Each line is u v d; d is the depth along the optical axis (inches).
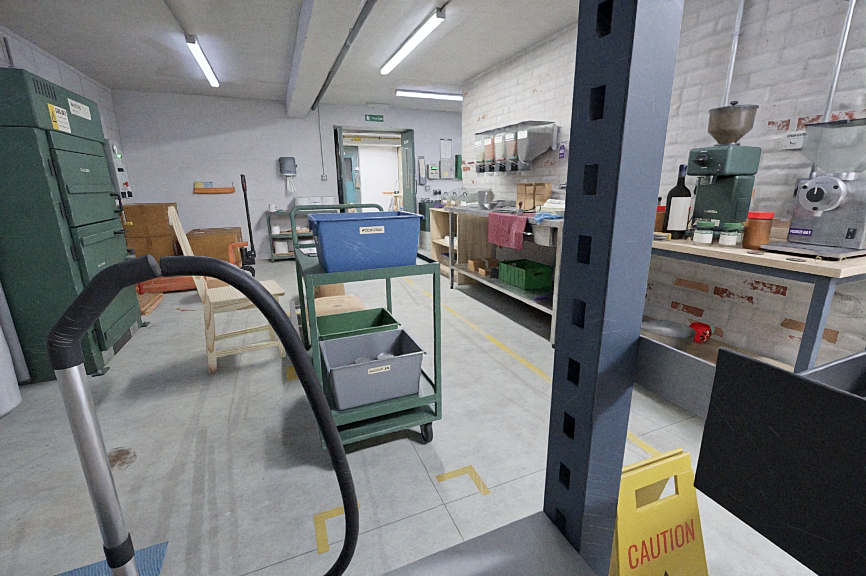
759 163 76.28
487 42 131.93
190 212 214.81
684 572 30.26
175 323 127.08
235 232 197.77
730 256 60.03
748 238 62.26
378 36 125.59
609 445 9.30
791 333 74.47
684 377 7.93
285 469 61.41
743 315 81.84
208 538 49.54
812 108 67.94
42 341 87.82
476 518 52.10
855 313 65.77
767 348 78.33
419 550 47.63
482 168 153.49
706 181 72.46
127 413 76.98
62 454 65.37
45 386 87.73
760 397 6.67
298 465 62.26
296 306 131.03
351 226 53.78
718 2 79.89
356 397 60.88
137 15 108.39
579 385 9.15
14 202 80.66
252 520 52.13
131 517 52.80
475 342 109.57
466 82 180.70
